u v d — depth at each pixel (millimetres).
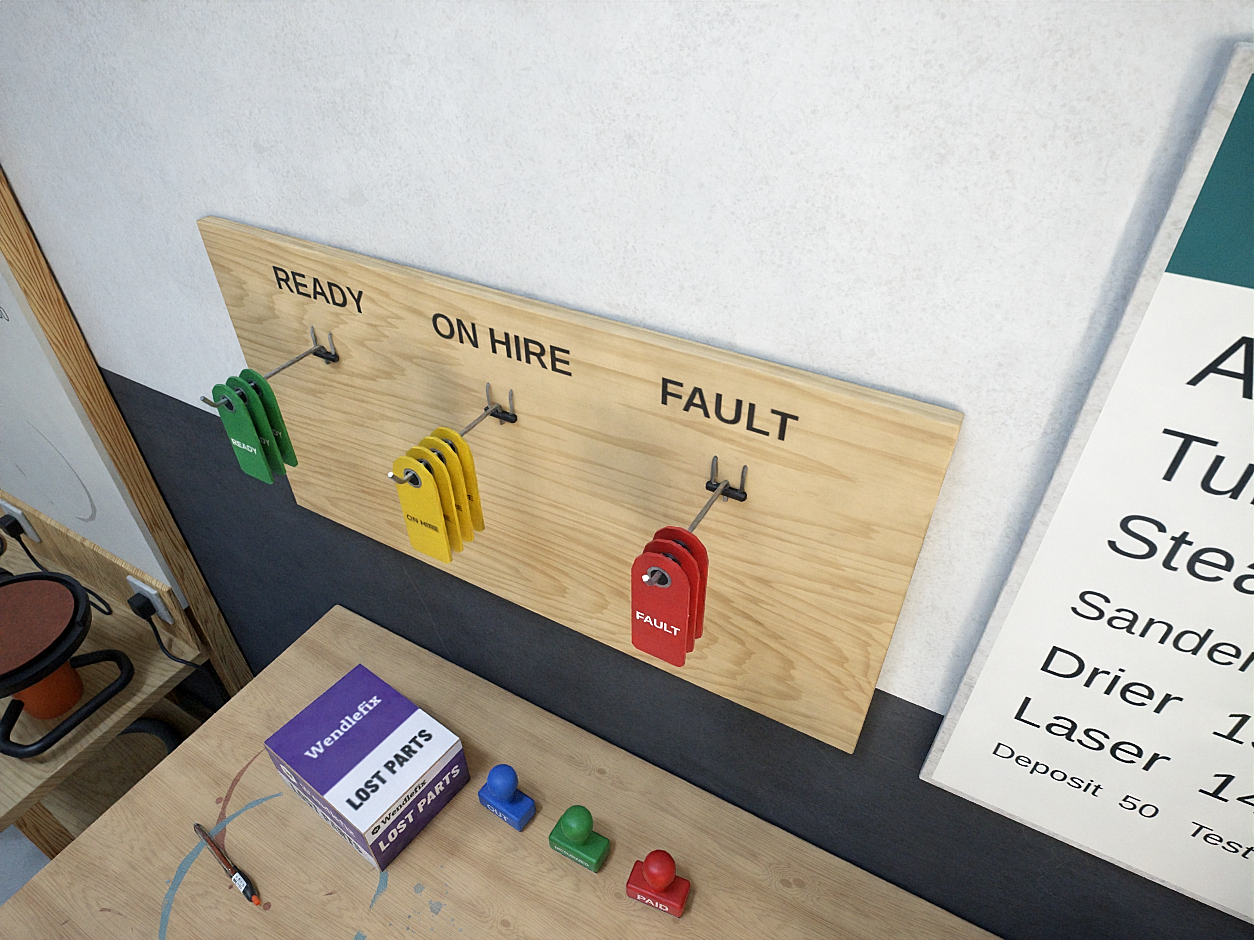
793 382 523
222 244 760
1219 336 387
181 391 1033
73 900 819
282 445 744
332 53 588
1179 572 466
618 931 798
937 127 413
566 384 631
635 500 668
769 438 559
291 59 611
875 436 514
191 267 852
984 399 485
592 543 732
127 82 729
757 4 423
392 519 896
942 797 720
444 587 970
